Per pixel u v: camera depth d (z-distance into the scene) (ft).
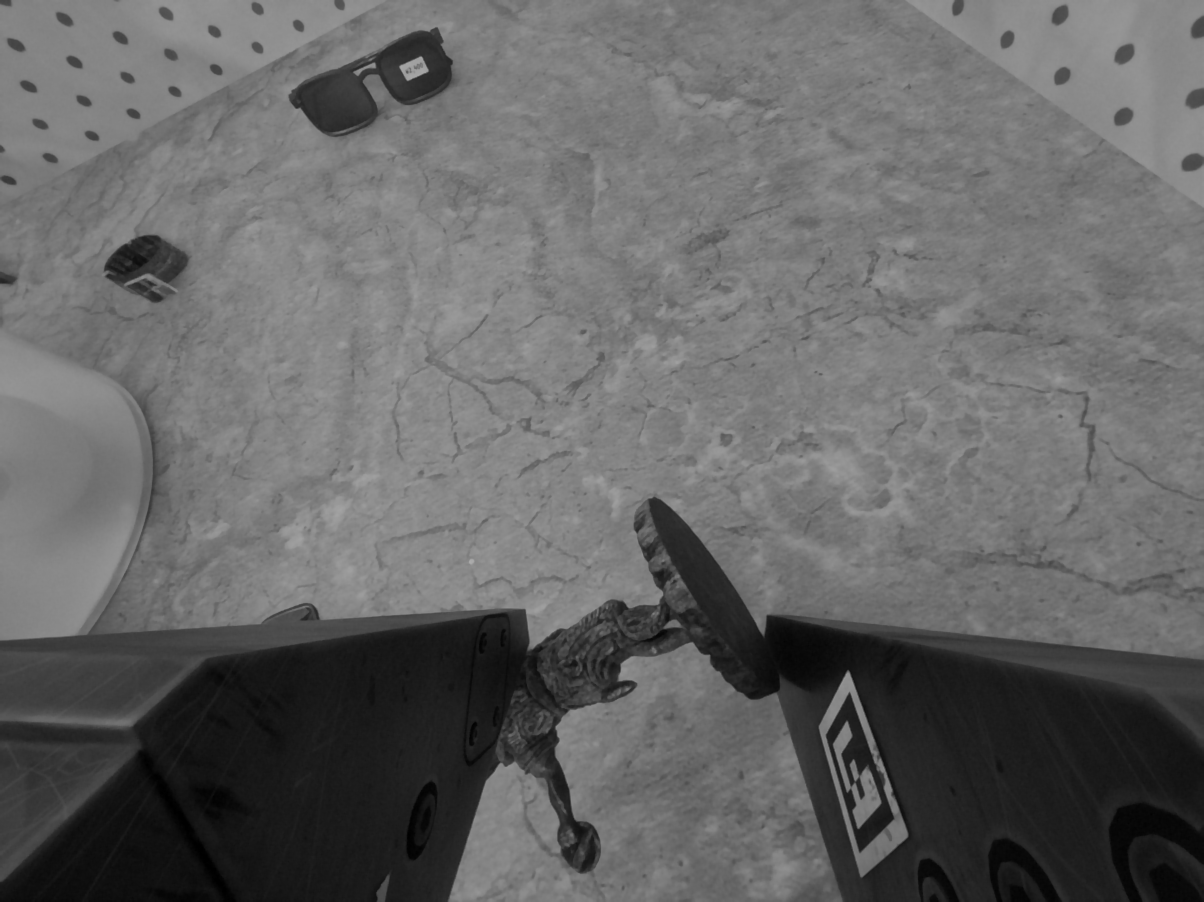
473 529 0.897
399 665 0.185
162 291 1.260
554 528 0.871
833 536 0.788
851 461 0.822
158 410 1.125
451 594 0.863
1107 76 0.895
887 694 0.186
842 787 0.225
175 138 1.482
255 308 1.182
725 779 0.703
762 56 1.176
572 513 0.875
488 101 1.292
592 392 0.949
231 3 1.388
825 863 0.653
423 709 0.205
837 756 0.231
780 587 0.776
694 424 0.892
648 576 0.816
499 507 0.902
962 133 1.004
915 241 0.940
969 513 0.765
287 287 1.187
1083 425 0.780
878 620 0.737
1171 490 0.729
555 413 0.948
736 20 1.234
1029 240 0.901
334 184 1.285
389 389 1.034
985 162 0.972
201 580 0.957
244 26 1.439
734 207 1.040
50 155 1.476
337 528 0.945
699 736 0.726
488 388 0.993
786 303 0.942
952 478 0.786
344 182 1.281
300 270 1.199
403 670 0.188
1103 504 0.738
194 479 1.042
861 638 0.208
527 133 1.225
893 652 0.181
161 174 1.432
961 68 1.061
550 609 0.825
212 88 1.520
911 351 0.868
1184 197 0.878
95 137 1.489
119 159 1.495
